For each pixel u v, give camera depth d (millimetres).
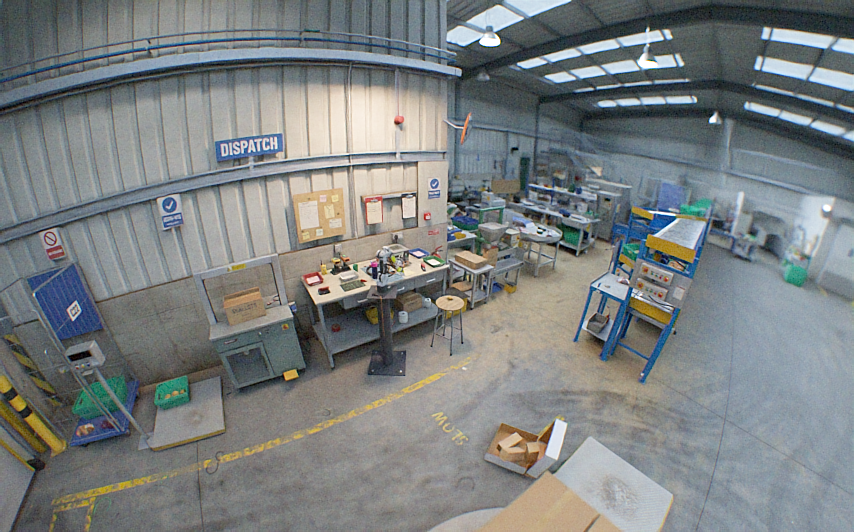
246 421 2229
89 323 1743
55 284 1457
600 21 4607
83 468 1243
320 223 3058
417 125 3324
